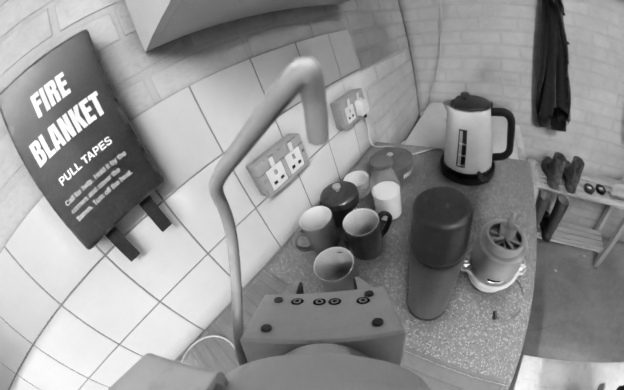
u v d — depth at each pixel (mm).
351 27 670
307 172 628
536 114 818
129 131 257
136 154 272
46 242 184
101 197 238
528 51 661
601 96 435
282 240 600
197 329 429
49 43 132
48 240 187
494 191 495
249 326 110
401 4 944
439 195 223
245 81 432
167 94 325
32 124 133
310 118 57
